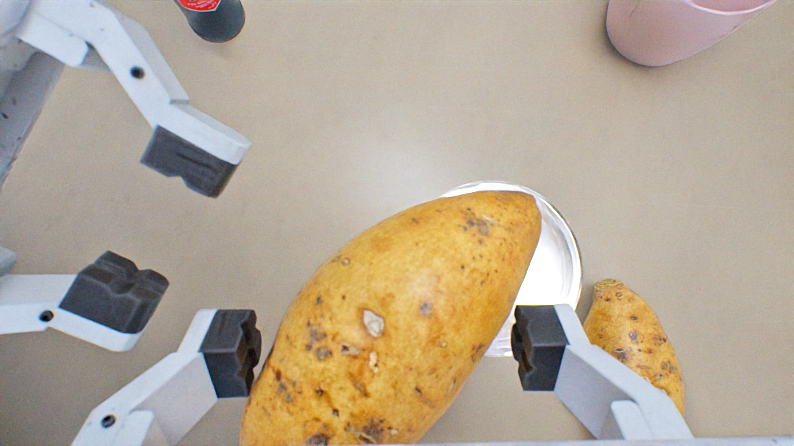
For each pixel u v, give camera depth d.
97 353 0.305
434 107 0.333
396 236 0.119
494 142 0.328
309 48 0.344
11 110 0.112
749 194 0.318
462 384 0.126
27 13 0.090
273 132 0.332
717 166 0.322
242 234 0.318
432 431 0.293
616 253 0.312
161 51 0.345
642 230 0.315
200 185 0.106
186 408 0.114
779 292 0.306
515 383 0.298
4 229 0.321
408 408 0.113
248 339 0.127
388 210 0.320
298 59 0.342
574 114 0.331
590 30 0.343
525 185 0.322
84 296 0.106
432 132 0.330
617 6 0.307
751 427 0.291
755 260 0.310
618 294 0.274
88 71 0.343
